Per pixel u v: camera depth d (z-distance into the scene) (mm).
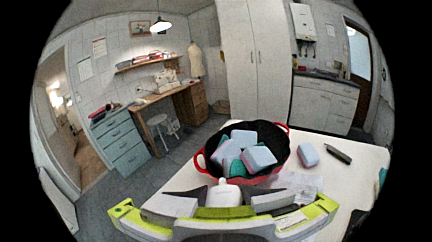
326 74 847
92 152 1625
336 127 941
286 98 1248
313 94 1039
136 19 1082
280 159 279
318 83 938
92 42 662
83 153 1582
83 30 423
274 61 1124
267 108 1469
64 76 1009
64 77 1045
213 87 2515
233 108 1795
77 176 807
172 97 2061
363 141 626
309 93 1070
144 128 1193
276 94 1306
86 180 903
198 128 1988
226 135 372
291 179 244
